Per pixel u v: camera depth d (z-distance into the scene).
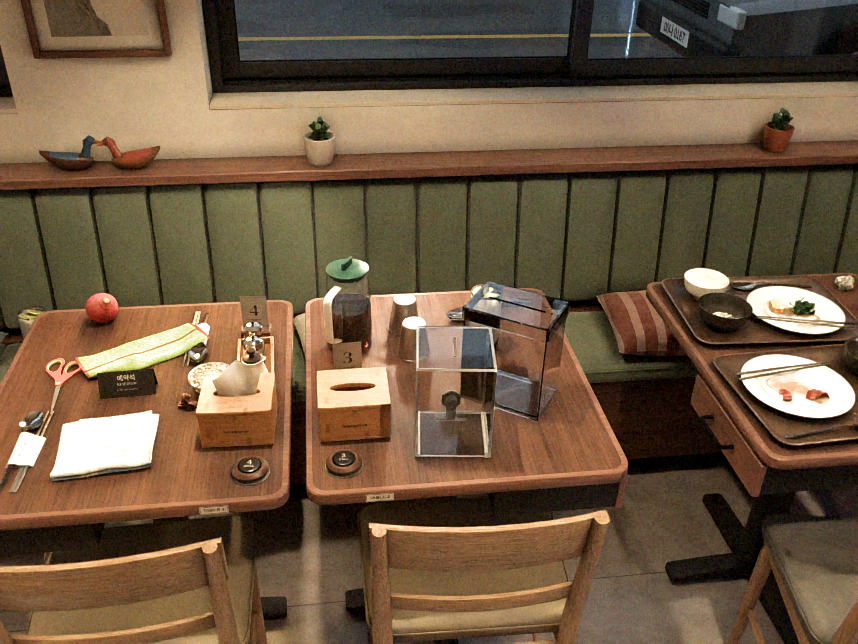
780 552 1.732
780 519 1.805
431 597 1.437
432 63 2.435
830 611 1.598
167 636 1.388
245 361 1.650
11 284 2.295
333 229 2.347
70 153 2.204
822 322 1.961
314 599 2.158
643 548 2.330
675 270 2.543
